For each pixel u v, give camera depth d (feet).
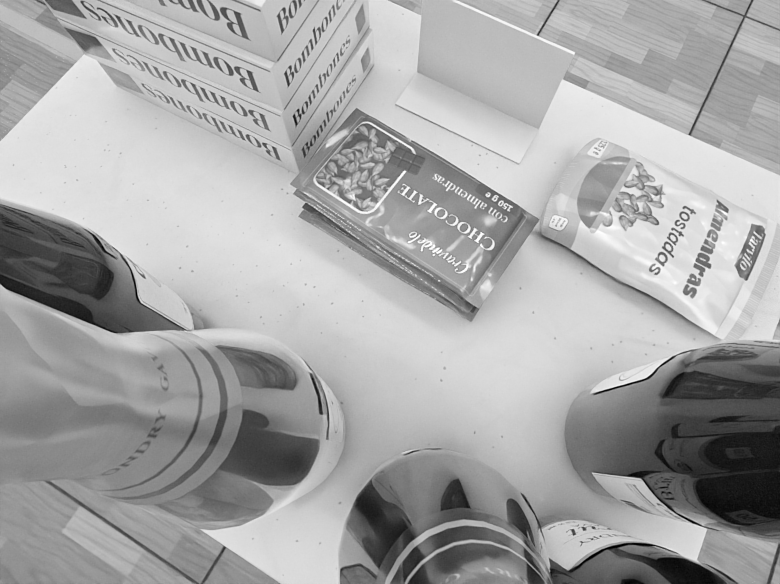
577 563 0.740
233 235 1.283
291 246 1.275
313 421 0.683
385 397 1.160
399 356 1.190
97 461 0.347
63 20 1.172
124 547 3.008
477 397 1.162
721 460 0.631
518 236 1.107
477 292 1.066
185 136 1.373
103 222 1.292
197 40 0.991
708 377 0.678
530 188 1.332
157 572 2.968
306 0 0.965
